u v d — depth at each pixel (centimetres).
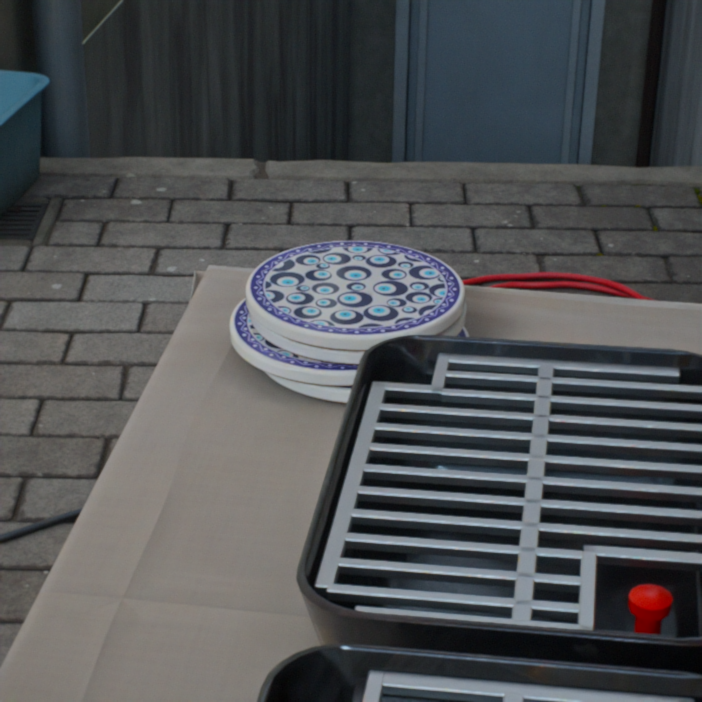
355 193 281.4
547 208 277.2
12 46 306.2
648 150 737.4
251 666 58.2
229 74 495.2
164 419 72.7
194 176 287.5
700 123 450.2
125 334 236.5
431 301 75.3
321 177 287.6
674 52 610.7
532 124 749.8
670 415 60.5
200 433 71.7
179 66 433.1
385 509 62.9
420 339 64.3
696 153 456.0
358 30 738.4
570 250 263.0
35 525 193.4
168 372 76.3
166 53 418.5
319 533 53.2
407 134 760.9
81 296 247.5
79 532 65.2
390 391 61.9
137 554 63.9
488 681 47.2
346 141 758.0
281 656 58.7
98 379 225.2
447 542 53.1
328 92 691.1
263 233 266.9
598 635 48.2
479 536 62.3
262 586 62.3
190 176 287.5
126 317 241.0
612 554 52.5
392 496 55.7
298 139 626.9
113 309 243.2
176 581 62.5
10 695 56.7
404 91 748.3
